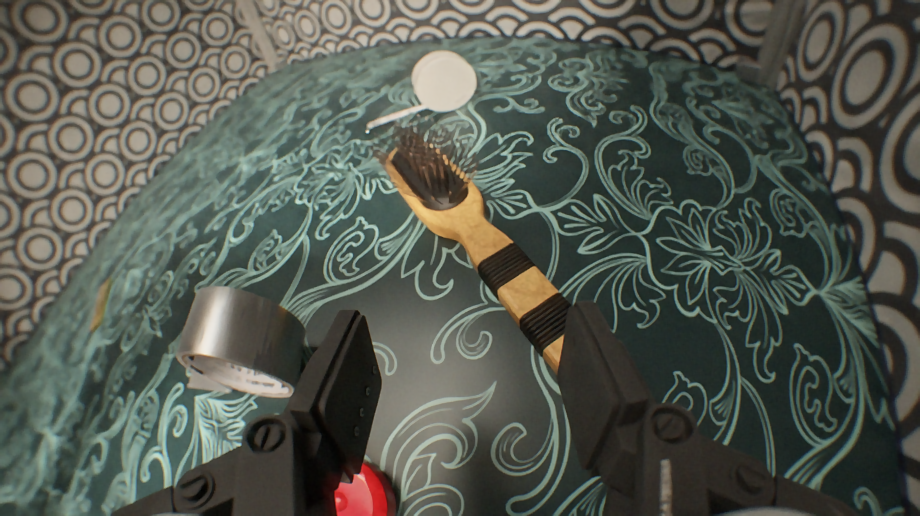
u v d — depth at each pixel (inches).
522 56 15.66
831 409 3.57
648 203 8.05
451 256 8.35
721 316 5.71
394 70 17.83
